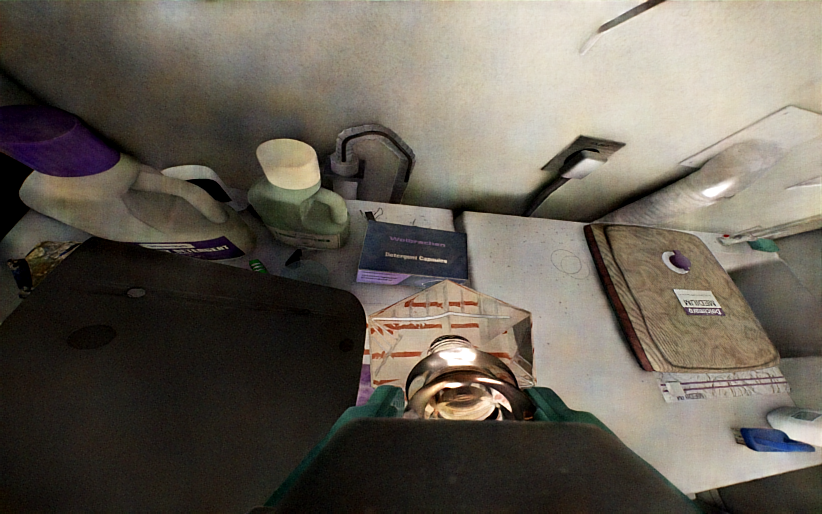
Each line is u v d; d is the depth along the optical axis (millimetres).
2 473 116
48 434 127
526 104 438
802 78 404
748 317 556
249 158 552
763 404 515
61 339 137
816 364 992
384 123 470
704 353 480
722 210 844
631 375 479
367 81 392
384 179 636
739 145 529
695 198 603
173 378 165
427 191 693
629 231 612
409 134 497
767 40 349
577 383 447
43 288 138
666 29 334
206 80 385
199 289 191
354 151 539
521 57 364
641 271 550
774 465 455
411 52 354
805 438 455
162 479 150
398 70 377
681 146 546
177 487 153
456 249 428
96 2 294
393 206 548
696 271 592
